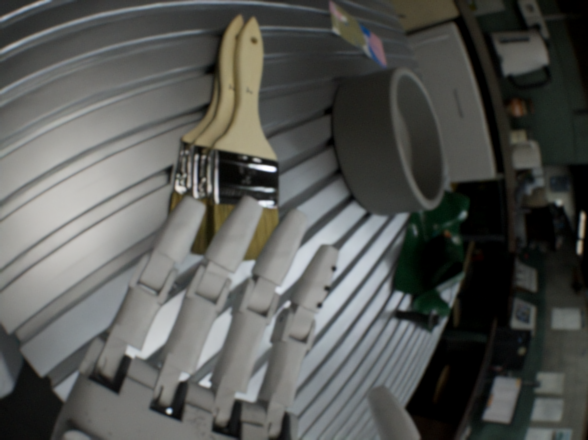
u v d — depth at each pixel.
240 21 0.182
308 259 0.253
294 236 0.115
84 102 0.122
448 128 0.713
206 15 0.176
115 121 0.136
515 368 1.599
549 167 4.324
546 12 0.518
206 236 0.161
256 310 0.106
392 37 0.439
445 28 0.561
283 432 0.079
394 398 0.084
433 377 2.116
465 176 0.745
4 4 0.052
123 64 0.135
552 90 0.689
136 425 0.050
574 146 0.716
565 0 0.411
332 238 0.278
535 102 0.773
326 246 0.120
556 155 0.799
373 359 0.340
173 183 0.159
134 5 0.131
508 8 0.634
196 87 0.176
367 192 0.289
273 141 0.227
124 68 0.136
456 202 0.471
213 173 0.157
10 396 0.346
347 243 0.296
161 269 0.089
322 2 0.286
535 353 1.696
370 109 0.251
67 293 0.122
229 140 0.165
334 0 0.317
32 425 0.370
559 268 2.357
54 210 0.111
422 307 0.431
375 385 0.348
